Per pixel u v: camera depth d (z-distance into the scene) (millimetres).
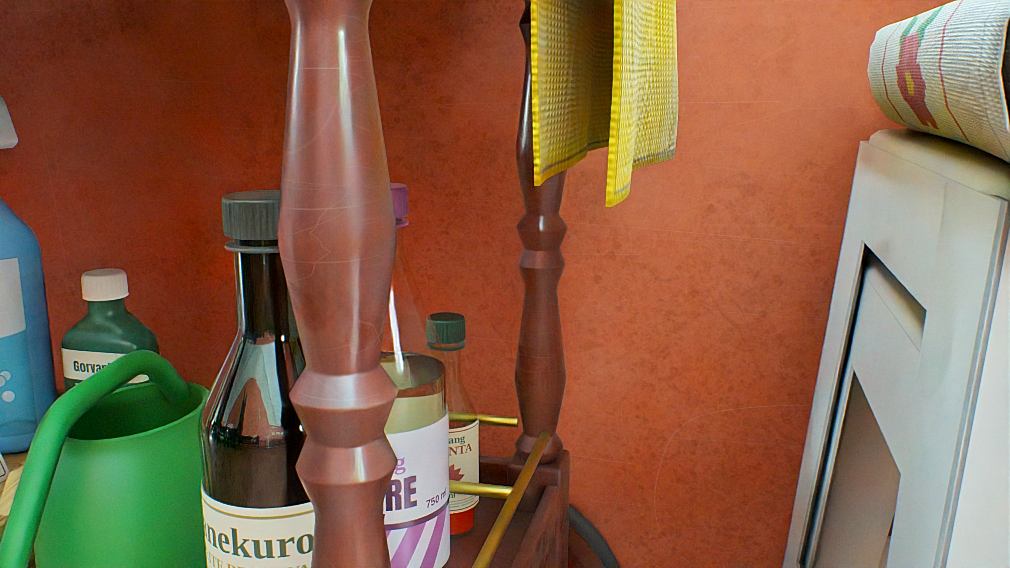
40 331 648
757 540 720
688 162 669
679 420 713
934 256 361
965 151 389
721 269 680
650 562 745
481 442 758
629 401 720
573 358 723
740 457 708
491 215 713
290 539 350
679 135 666
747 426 702
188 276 789
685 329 697
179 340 805
